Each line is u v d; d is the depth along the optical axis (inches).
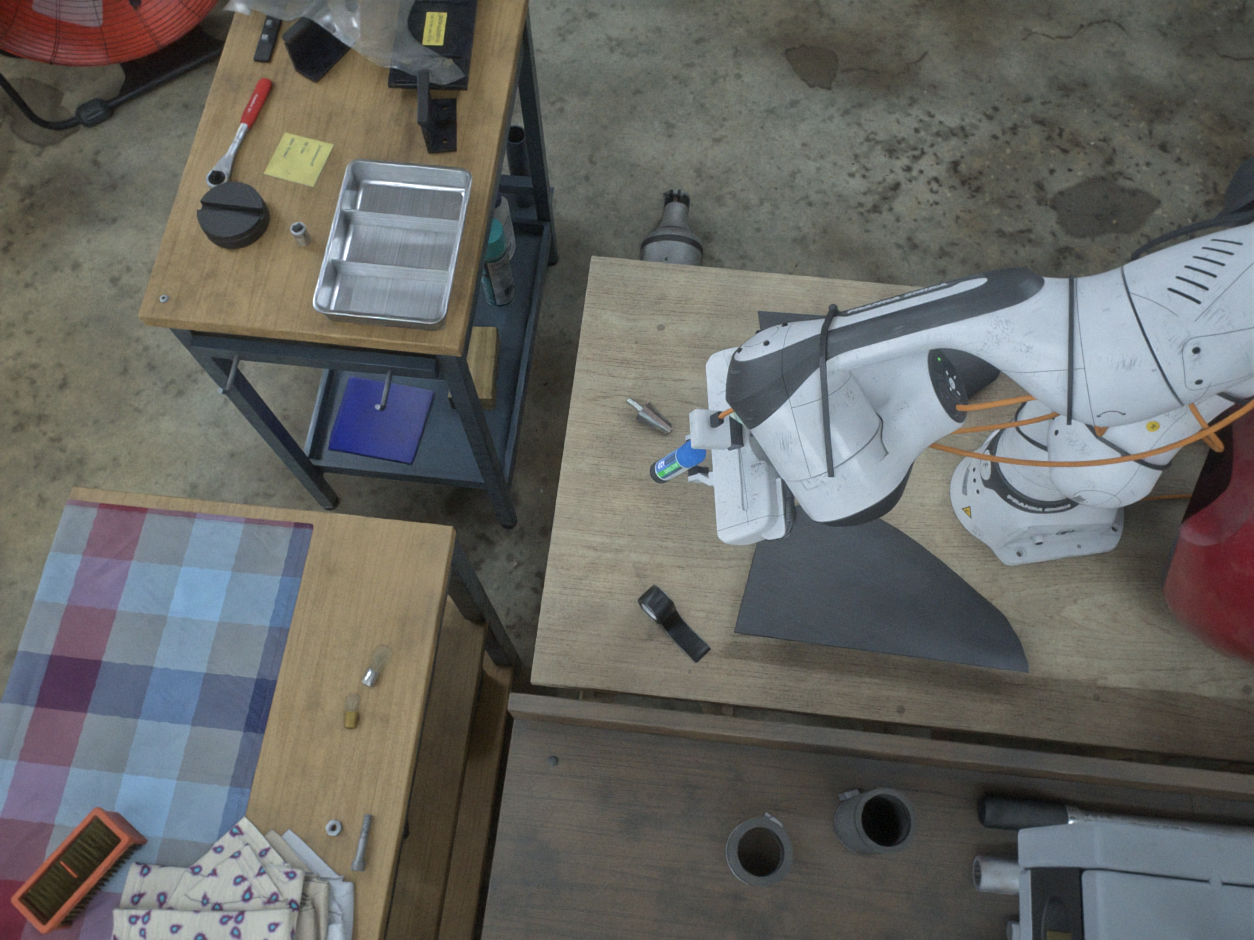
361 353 57.45
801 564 51.41
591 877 43.61
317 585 49.01
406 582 49.06
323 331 54.84
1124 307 28.07
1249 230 27.23
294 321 55.06
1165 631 51.75
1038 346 29.09
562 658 51.26
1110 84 102.25
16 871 44.39
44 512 86.00
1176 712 50.31
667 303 58.57
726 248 95.34
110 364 90.99
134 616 48.43
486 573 84.11
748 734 43.06
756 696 50.58
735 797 44.78
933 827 44.34
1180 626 51.85
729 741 44.88
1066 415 30.06
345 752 46.22
